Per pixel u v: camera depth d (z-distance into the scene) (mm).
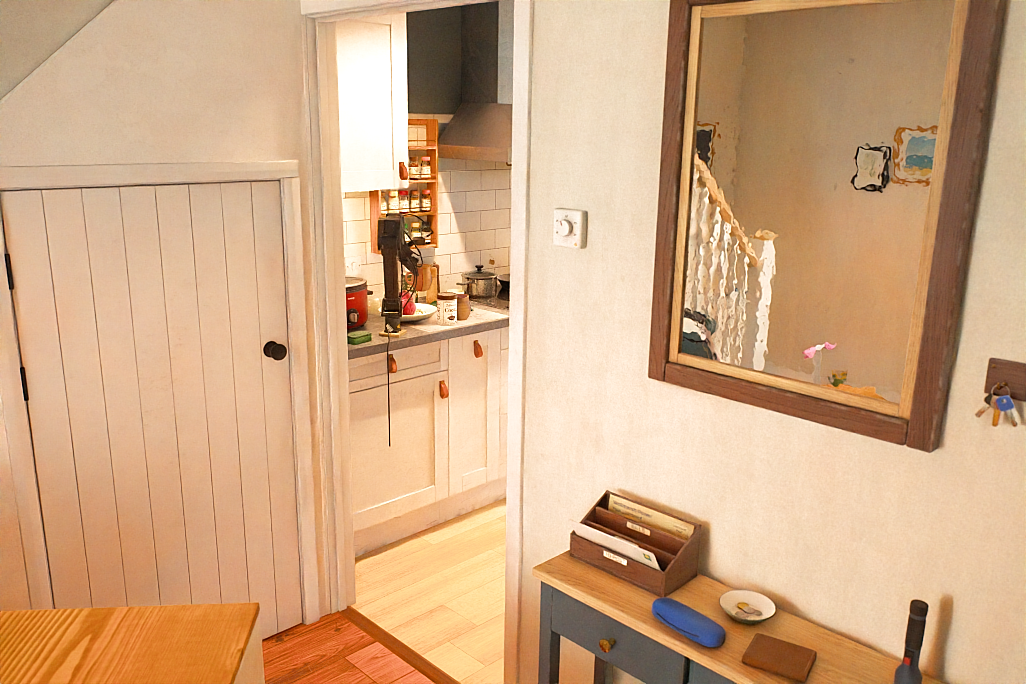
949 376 1432
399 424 3476
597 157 1888
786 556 1714
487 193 4327
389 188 3511
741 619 1643
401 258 3339
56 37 2180
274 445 2821
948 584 1491
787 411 1616
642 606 1719
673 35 1657
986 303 1373
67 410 2342
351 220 3794
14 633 1624
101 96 2247
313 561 3004
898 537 1542
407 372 3441
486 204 4336
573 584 1796
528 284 2108
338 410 2944
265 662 2830
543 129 1988
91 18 2227
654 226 1810
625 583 1804
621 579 1819
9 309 2182
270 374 2760
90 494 2430
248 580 2852
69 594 2443
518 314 2131
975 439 1419
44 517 2354
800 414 1598
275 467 2840
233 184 2549
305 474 2910
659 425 1889
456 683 2732
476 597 3237
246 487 2778
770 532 1731
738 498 1773
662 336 1796
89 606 2491
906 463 1509
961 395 1424
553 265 2037
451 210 4184
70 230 2259
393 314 3370
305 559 2982
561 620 1841
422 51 3894
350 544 3111
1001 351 1369
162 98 2356
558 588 1813
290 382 2821
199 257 2519
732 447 1762
